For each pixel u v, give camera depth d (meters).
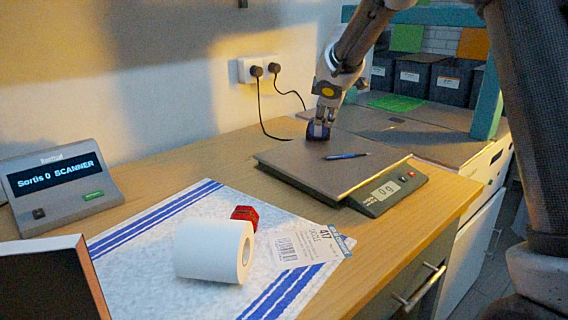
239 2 1.089
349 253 0.615
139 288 0.549
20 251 0.331
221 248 0.509
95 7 0.836
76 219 0.722
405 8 0.445
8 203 0.776
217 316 0.499
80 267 0.346
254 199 0.787
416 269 0.731
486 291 1.662
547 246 0.269
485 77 1.028
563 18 0.258
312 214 0.737
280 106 1.370
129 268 0.591
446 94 2.541
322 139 0.989
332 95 0.643
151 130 1.032
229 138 1.138
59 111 0.853
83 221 0.724
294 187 0.842
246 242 0.569
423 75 2.624
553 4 0.259
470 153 1.009
